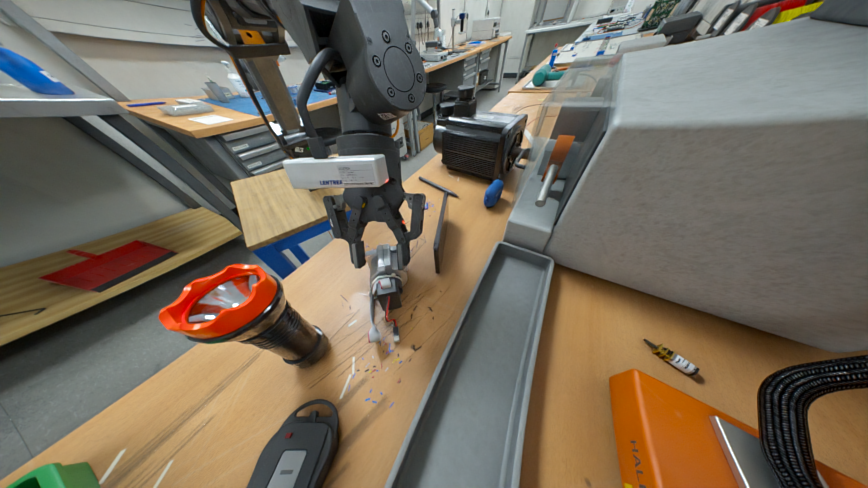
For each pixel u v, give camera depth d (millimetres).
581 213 263
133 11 1312
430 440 208
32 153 1261
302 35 205
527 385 210
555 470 197
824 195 186
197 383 261
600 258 290
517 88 1203
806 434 168
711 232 222
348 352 267
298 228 545
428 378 243
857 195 183
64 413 1036
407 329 282
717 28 758
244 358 273
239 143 1182
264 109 1297
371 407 229
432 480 193
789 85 205
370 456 206
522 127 476
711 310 271
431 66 2329
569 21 4453
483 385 233
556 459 201
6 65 860
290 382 250
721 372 246
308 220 559
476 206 465
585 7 4498
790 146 176
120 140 1384
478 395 228
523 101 1020
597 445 207
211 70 1551
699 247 234
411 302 309
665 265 259
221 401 246
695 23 1389
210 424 235
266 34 407
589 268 308
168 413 247
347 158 186
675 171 203
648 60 344
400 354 261
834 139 170
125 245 1303
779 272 224
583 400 227
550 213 329
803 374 177
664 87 249
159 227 1476
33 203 1298
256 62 430
